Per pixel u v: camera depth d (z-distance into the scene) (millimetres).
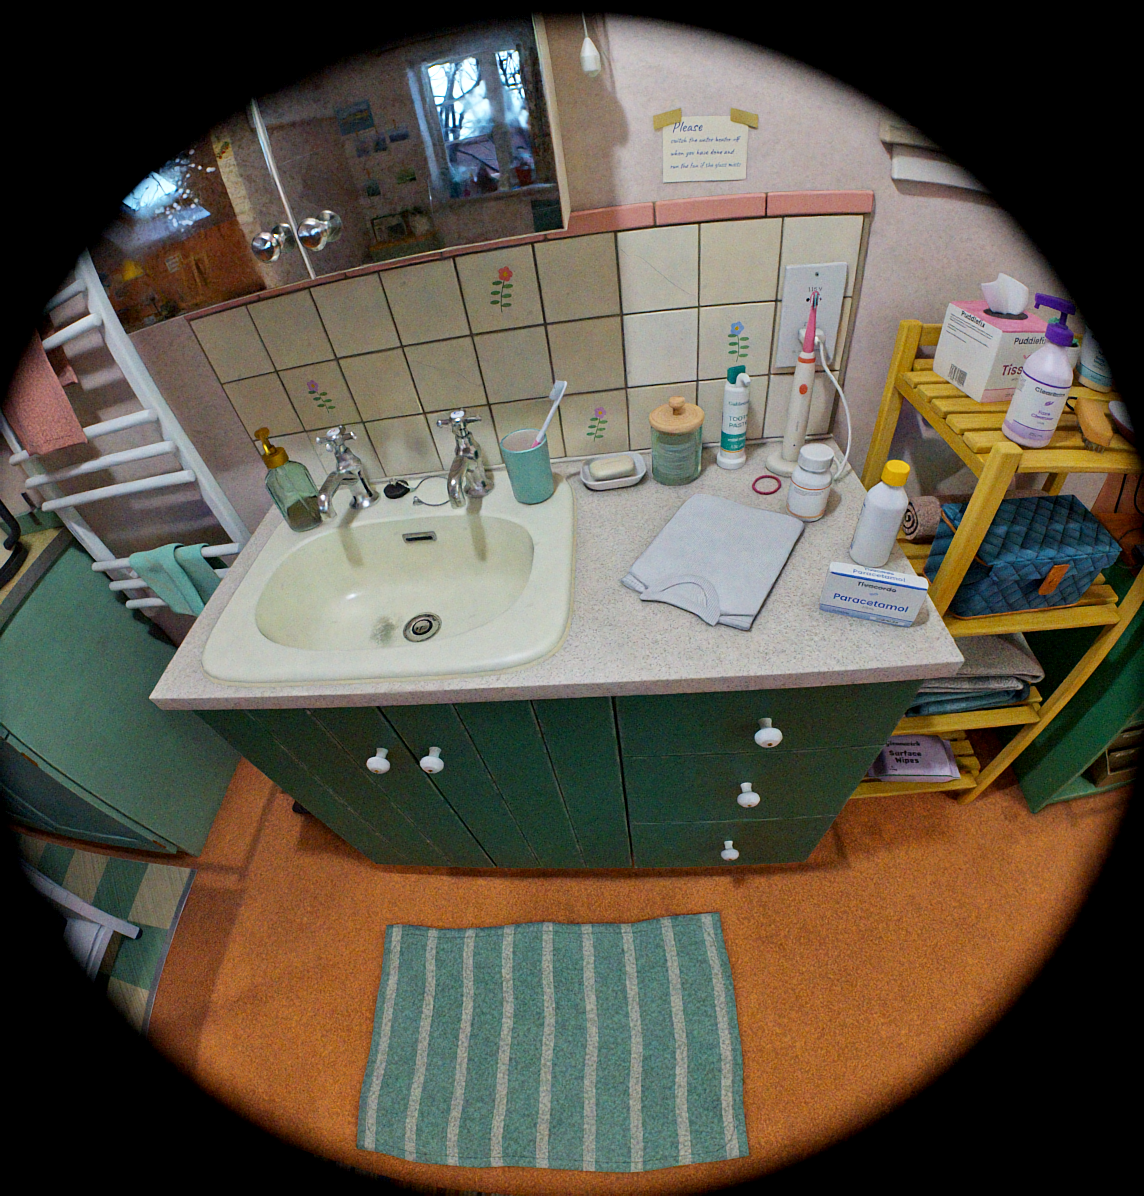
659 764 784
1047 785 1109
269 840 1428
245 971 1183
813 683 581
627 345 782
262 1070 1017
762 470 833
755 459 857
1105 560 648
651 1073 956
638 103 559
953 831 1182
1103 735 923
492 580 908
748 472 835
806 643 591
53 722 1020
